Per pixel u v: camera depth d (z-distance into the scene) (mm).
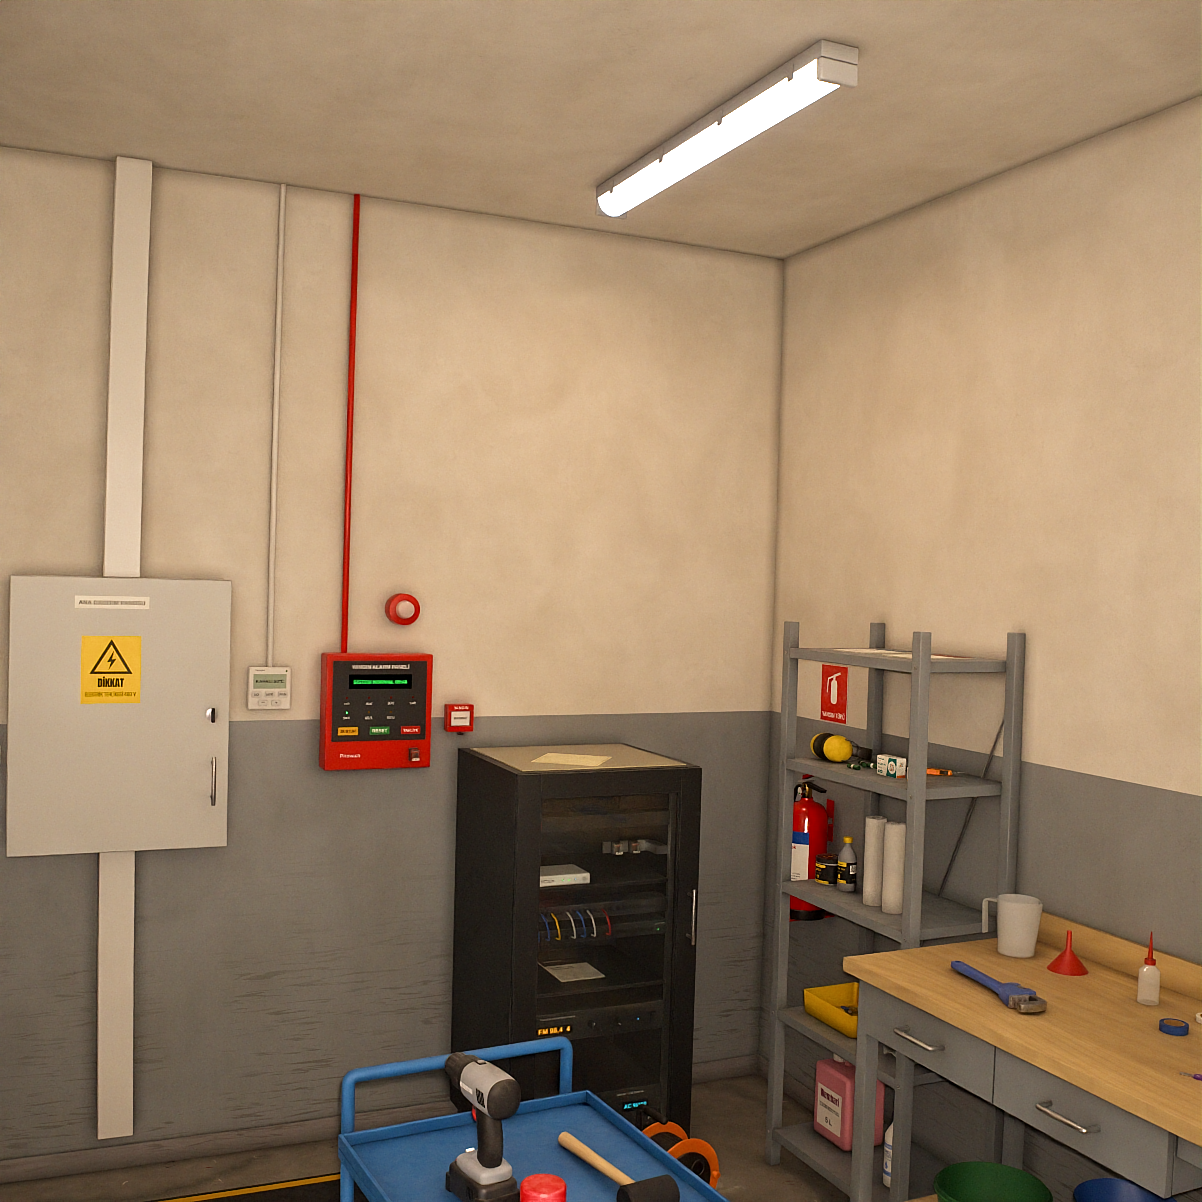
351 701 3867
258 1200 3530
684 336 4402
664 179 3424
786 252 4456
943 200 3746
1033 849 3360
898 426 3932
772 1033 3866
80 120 3283
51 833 3449
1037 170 3386
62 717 3454
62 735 3455
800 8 2539
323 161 3592
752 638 4549
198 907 3780
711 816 4500
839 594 4207
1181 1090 2315
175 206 3696
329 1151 3867
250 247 3789
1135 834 3044
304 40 2760
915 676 3275
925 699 3270
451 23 2659
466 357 4079
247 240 3784
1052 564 3319
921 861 3280
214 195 3740
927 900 3647
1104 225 3166
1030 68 2789
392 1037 4039
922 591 3811
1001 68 2796
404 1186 2046
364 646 3968
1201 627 2880
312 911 3922
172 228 3694
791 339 4503
